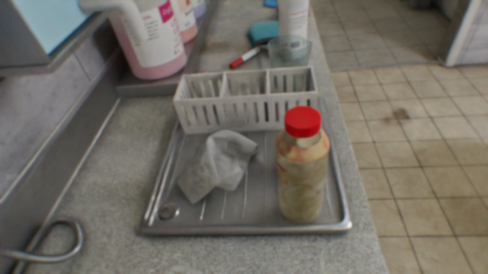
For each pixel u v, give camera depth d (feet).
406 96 6.833
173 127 2.263
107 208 1.849
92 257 1.621
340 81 7.541
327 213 1.634
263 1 4.161
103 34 2.655
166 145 2.213
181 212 1.740
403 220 4.647
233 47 3.245
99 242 1.683
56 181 1.924
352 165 1.890
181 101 2.017
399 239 4.435
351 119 6.466
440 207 4.739
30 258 1.371
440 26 9.078
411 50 8.255
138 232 1.703
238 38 3.394
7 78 1.690
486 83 6.866
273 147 2.045
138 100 2.688
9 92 1.698
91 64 2.462
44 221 1.812
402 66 7.733
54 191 1.903
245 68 2.897
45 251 1.678
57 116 2.056
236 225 1.604
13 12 0.846
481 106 6.327
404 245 4.362
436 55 7.939
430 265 4.123
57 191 1.928
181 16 2.959
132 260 1.584
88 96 2.291
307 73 2.180
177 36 2.596
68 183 2.025
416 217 4.660
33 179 1.747
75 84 2.255
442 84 7.013
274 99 1.970
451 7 9.254
